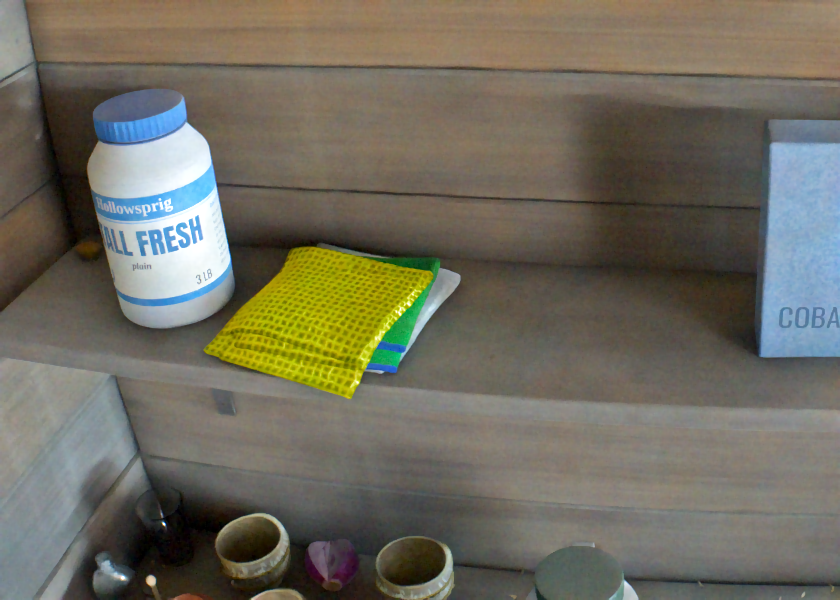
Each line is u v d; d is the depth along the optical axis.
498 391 0.836
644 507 1.176
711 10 0.938
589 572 0.959
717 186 1.007
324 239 1.047
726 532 1.190
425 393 0.832
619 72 0.967
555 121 0.986
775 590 1.205
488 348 0.895
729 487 1.159
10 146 0.943
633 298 0.985
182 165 0.852
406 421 1.140
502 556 1.223
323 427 1.151
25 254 0.970
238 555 1.161
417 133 0.996
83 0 0.950
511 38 0.955
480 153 1.002
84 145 1.016
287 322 0.865
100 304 0.918
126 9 0.953
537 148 0.997
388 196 1.027
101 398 1.117
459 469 1.165
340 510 1.207
